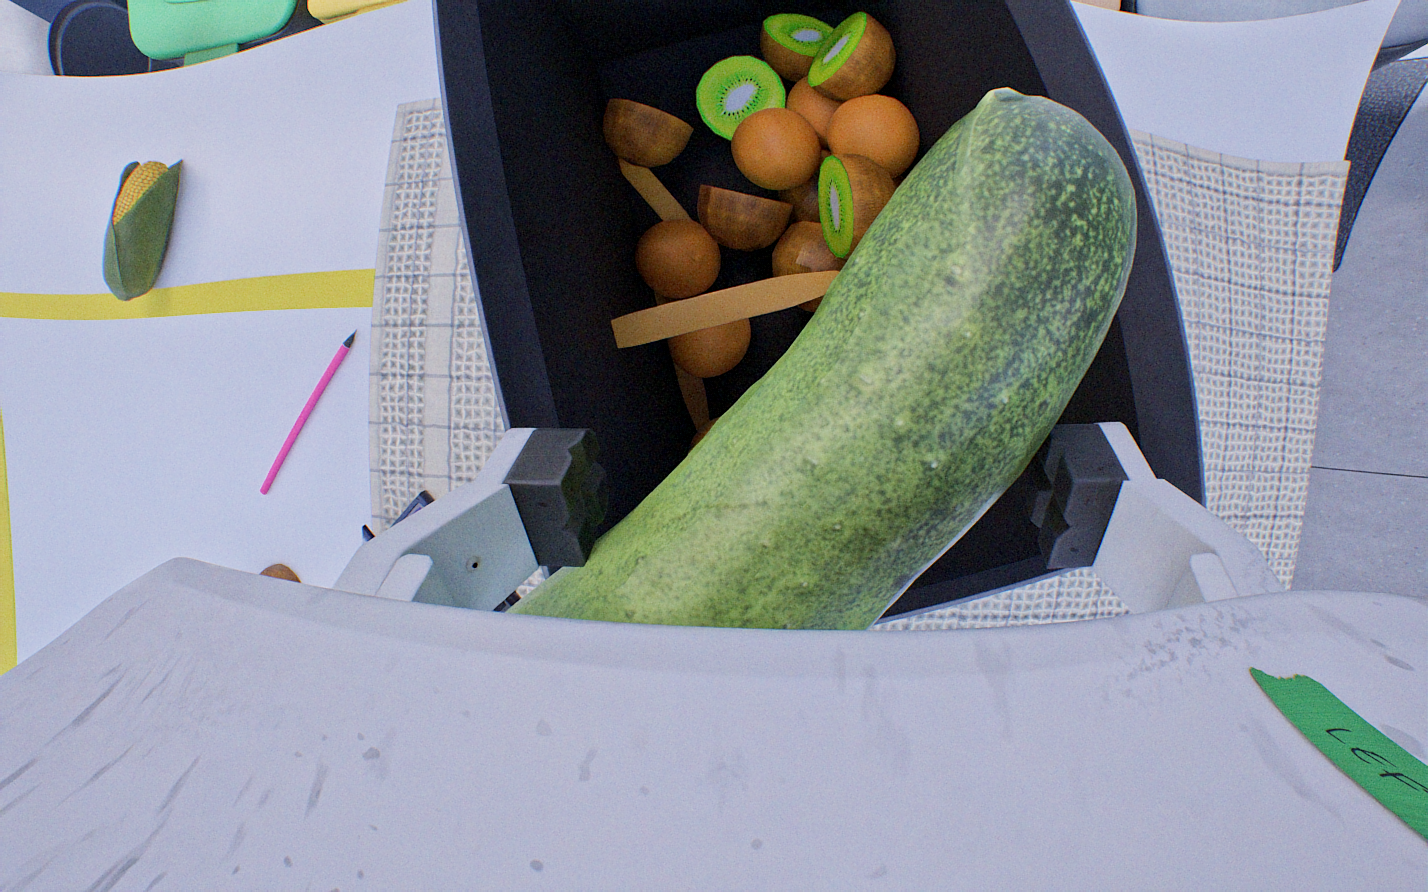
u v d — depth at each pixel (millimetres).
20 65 1343
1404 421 952
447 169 428
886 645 53
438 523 86
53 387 517
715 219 353
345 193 443
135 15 636
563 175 262
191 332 477
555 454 99
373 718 50
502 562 96
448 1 163
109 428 507
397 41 429
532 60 248
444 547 87
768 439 88
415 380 442
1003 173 71
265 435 469
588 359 241
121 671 53
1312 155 341
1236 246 354
